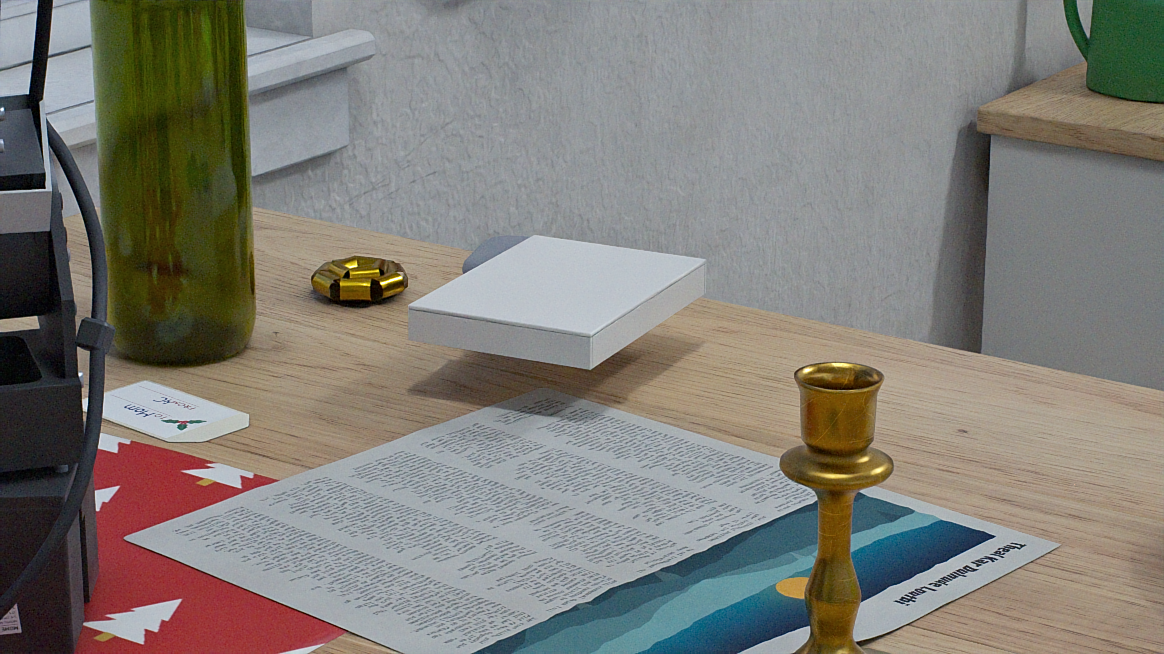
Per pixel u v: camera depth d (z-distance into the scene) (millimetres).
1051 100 2798
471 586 1215
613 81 2279
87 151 1787
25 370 1195
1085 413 1416
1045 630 1175
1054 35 2930
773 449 1369
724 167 2442
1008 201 2796
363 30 1983
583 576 1223
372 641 1165
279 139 1937
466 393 1443
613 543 1260
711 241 2445
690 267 1481
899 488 1322
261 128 1920
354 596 1205
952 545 1258
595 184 2283
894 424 1401
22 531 1134
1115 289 2756
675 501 1306
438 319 1417
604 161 2288
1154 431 1392
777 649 1140
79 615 1168
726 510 1296
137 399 1432
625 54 2286
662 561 1241
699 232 2427
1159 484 1327
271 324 1545
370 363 1486
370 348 1508
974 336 2900
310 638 1167
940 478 1334
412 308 1422
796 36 2502
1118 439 1382
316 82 1959
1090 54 2828
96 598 1203
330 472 1338
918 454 1363
